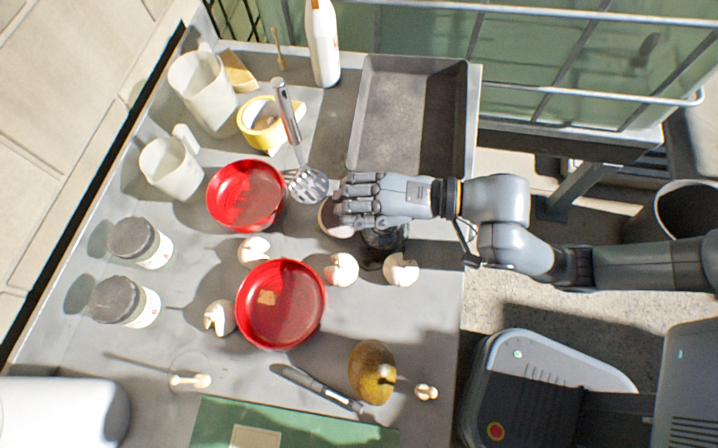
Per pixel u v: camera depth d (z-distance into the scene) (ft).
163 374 1.996
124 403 1.908
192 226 2.357
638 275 2.033
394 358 1.937
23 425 1.336
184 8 2.968
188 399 1.934
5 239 1.898
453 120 2.522
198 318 2.108
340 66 2.831
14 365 1.802
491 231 1.652
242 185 2.398
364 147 2.488
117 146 2.516
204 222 2.363
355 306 2.066
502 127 3.761
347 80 2.766
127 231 1.976
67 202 2.210
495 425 3.557
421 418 1.814
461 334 4.723
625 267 2.082
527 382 3.714
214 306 2.006
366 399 1.743
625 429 2.896
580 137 3.651
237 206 2.344
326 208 2.071
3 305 1.939
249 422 1.814
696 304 4.649
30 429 1.359
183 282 2.205
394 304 2.053
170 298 2.170
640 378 4.362
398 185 1.771
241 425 1.811
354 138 2.436
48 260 2.151
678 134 5.673
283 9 3.108
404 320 2.013
